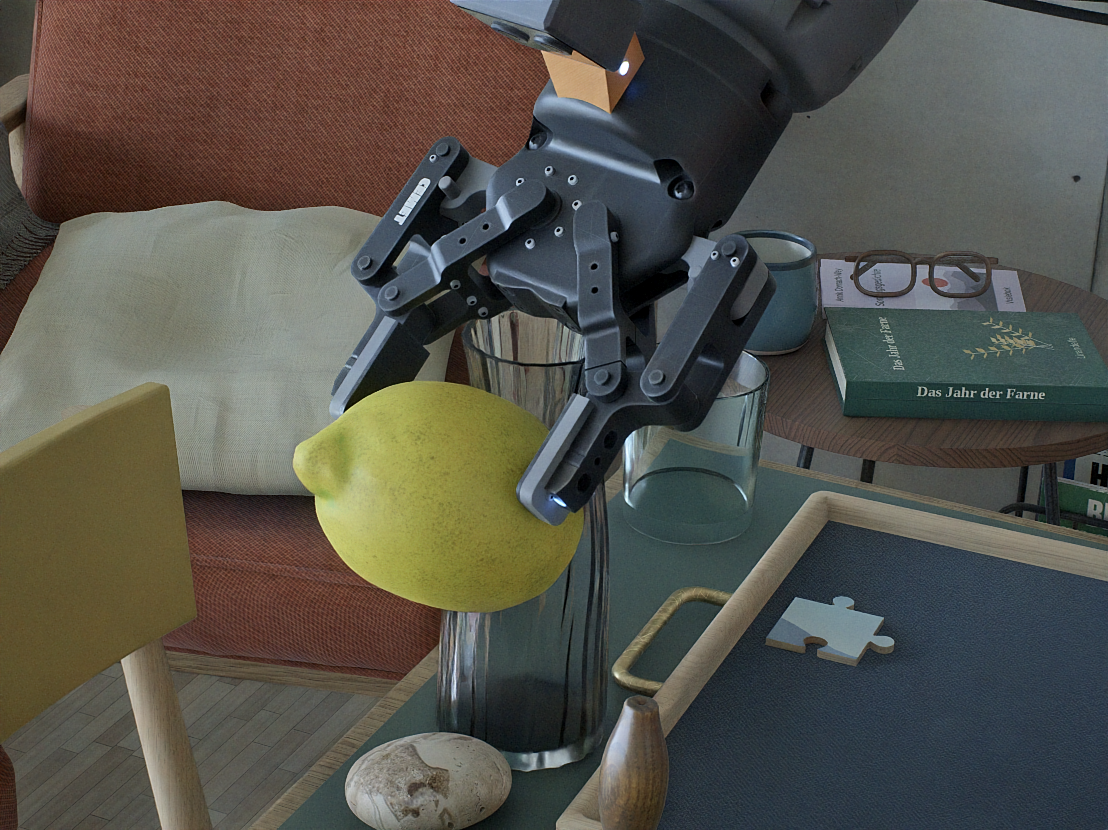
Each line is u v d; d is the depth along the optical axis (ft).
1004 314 7.128
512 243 2.782
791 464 9.265
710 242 2.690
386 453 2.632
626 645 4.285
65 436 4.340
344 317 7.079
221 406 6.774
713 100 2.710
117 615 4.530
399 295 2.814
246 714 8.519
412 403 2.664
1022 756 3.982
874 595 4.435
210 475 6.769
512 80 7.949
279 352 6.970
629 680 4.093
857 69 2.828
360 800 3.682
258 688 8.671
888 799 3.859
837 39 2.750
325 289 7.197
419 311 2.830
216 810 8.003
